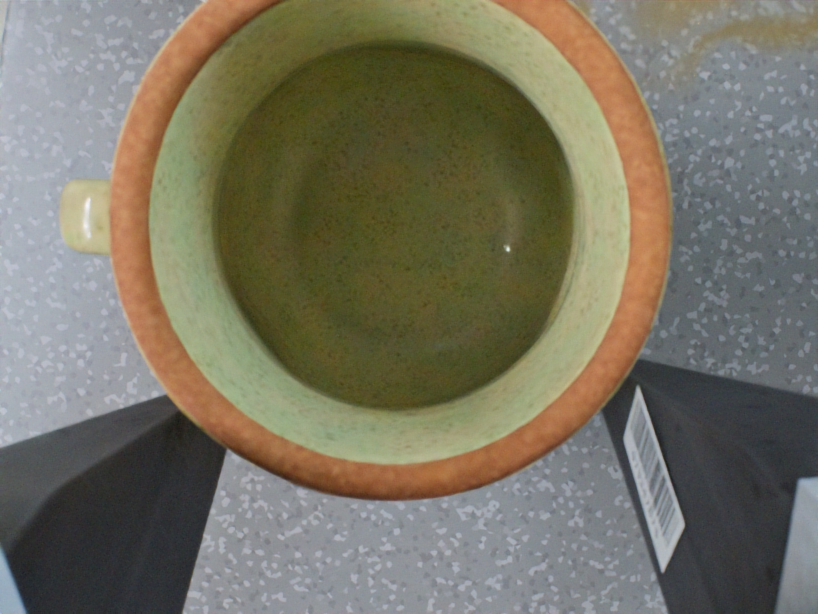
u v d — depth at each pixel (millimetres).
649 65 155
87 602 62
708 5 153
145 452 77
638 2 154
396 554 171
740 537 58
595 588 172
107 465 68
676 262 161
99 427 81
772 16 154
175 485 85
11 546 52
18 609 52
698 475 67
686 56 155
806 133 157
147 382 166
